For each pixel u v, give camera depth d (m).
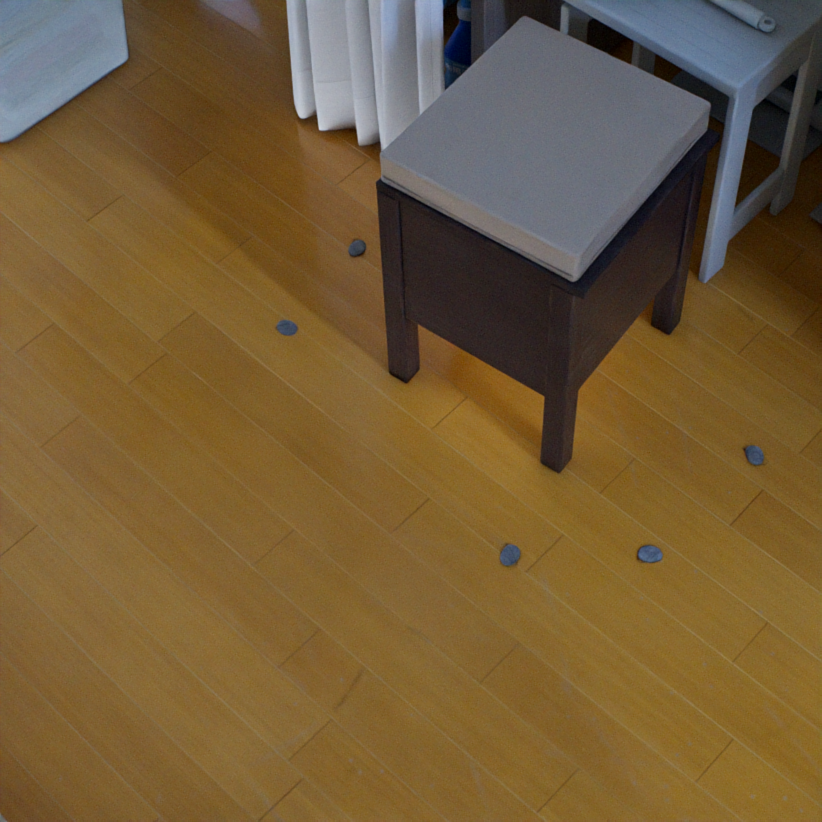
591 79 1.832
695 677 1.831
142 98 2.442
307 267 2.223
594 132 1.779
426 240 1.829
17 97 2.335
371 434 2.051
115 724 1.817
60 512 1.993
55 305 2.197
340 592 1.914
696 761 1.768
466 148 1.769
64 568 1.944
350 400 2.084
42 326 2.175
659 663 1.844
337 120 2.353
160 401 2.092
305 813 1.747
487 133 1.783
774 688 1.819
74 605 1.912
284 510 1.986
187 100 2.435
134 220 2.288
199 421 2.071
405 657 1.860
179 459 2.036
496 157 1.759
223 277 2.217
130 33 2.537
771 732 1.786
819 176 2.302
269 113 2.411
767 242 2.227
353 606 1.902
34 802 1.759
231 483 2.012
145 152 2.370
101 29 2.388
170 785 1.770
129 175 2.343
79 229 2.281
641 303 1.957
